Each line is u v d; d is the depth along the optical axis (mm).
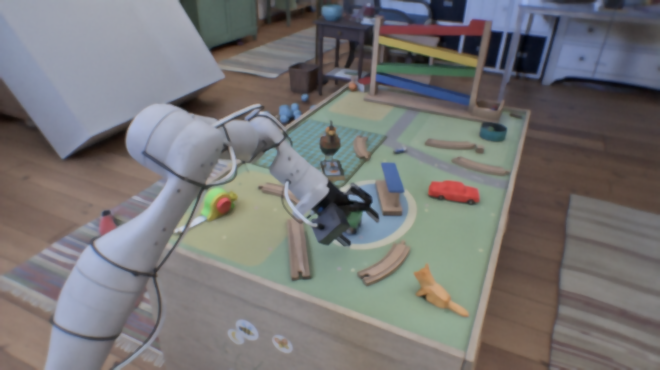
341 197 953
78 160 2478
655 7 2860
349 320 868
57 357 556
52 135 2417
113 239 568
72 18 2413
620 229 2050
